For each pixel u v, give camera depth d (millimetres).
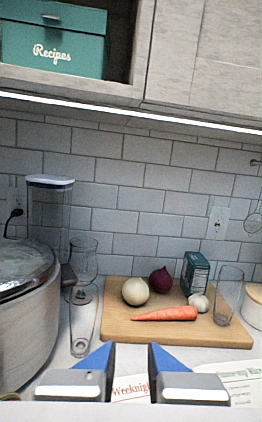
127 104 383
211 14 334
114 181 688
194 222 751
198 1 321
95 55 378
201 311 584
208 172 718
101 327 501
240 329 550
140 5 330
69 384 75
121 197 702
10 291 324
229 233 777
